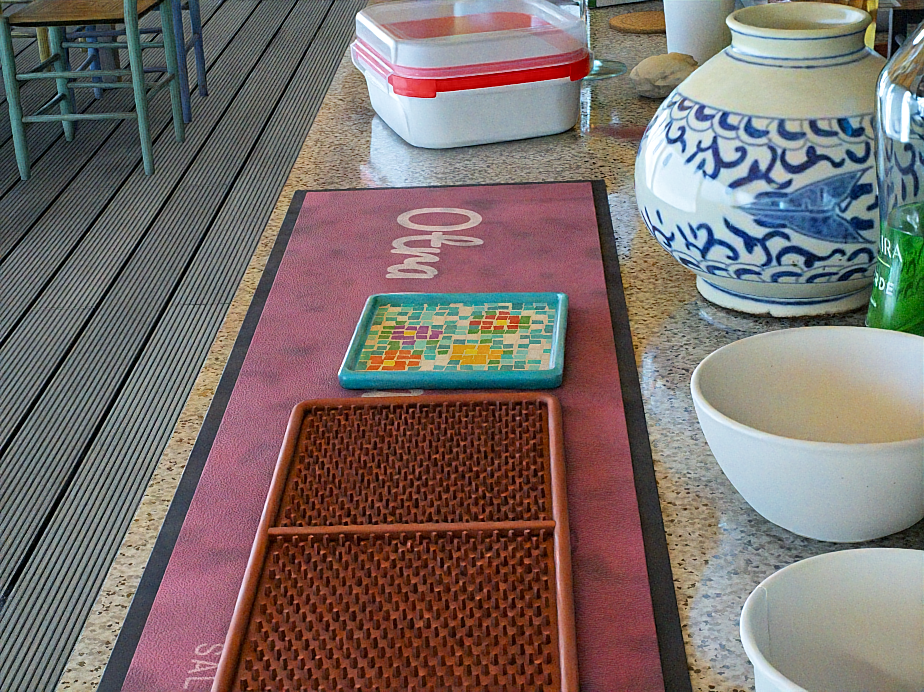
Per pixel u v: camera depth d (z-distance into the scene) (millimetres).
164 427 3121
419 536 775
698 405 765
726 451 756
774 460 732
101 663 710
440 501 815
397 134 1460
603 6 1927
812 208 955
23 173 4663
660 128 1021
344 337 1026
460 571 749
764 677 444
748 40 994
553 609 719
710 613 724
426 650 694
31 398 3277
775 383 837
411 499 817
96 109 5373
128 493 2884
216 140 4961
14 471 2981
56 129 5164
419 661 687
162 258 4005
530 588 734
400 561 763
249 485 849
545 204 1249
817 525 753
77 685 695
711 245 987
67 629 2483
